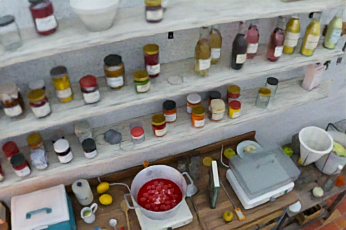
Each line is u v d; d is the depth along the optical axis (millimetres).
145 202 1443
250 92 1636
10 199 1509
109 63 1076
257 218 1544
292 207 1817
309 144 1828
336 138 2075
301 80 1737
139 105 1432
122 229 1453
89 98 1063
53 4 961
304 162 1683
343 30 1601
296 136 2276
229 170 1676
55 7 971
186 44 1300
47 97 1101
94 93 1058
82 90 1049
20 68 1063
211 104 1399
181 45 1294
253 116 1491
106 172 1670
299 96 1622
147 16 952
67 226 1367
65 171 1222
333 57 1424
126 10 1056
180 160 1816
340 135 2045
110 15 892
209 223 1513
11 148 1166
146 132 1394
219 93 1497
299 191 1933
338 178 1984
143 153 1683
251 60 1350
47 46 861
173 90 1171
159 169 1517
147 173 1506
